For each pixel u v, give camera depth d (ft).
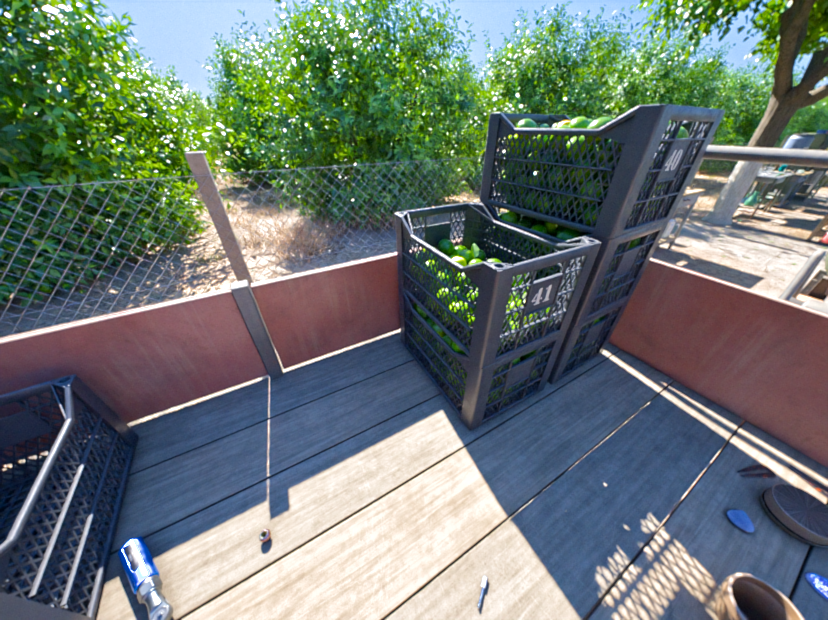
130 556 1.965
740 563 2.031
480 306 2.143
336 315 3.685
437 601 1.883
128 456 2.649
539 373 3.140
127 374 2.769
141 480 2.533
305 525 2.250
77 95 8.850
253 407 3.207
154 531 2.211
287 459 2.702
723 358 3.049
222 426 3.001
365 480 2.541
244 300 2.905
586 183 2.484
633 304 3.706
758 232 15.844
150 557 2.008
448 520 2.278
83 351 2.494
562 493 2.443
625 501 2.386
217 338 3.047
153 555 2.083
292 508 2.351
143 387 2.906
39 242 8.891
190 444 2.828
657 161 2.233
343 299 3.618
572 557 2.075
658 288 3.404
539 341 2.666
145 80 12.667
